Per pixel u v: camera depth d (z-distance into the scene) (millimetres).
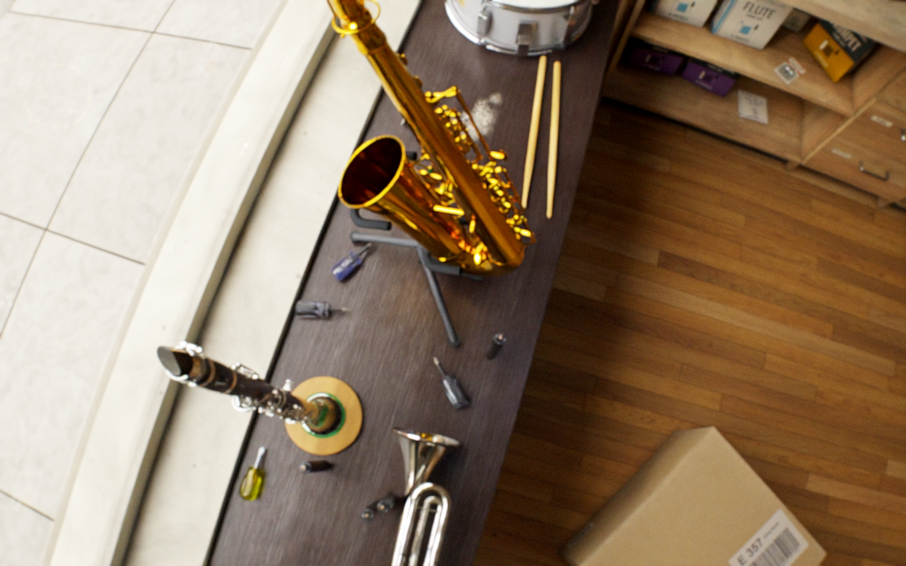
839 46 1449
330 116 1231
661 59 1822
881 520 1571
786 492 1604
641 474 1566
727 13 1469
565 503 1603
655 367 1714
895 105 1391
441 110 702
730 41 1558
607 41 1329
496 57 1308
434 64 1301
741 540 1328
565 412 1676
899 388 1693
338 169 1195
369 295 1146
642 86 1869
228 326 1100
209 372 482
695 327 1750
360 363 1109
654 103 1851
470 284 1154
